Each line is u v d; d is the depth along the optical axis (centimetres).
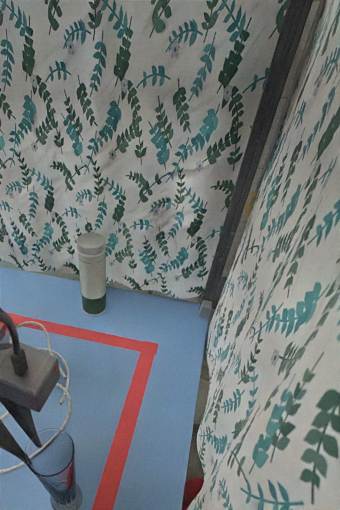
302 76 40.0
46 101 53.8
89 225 67.4
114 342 65.3
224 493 26.7
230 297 50.5
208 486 33.2
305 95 32.1
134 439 51.8
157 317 69.9
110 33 44.7
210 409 45.7
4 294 75.8
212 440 43.5
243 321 42.0
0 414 55.1
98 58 46.6
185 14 41.1
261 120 43.8
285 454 17.3
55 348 64.6
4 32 48.1
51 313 71.3
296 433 16.4
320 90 28.8
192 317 69.7
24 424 32.4
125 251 70.3
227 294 53.0
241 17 39.3
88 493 46.5
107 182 60.0
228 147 50.2
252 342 31.2
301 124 32.0
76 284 77.8
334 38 27.4
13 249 78.6
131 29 43.8
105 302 70.1
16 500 46.1
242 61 42.4
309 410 15.4
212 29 41.1
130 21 43.3
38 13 45.8
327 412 14.0
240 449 25.1
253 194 95.0
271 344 27.2
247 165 48.2
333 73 26.7
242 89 44.7
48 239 74.7
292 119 36.7
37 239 74.4
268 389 26.3
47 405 56.1
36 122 56.7
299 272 23.2
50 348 63.1
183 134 50.8
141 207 60.9
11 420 54.3
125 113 51.4
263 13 39.1
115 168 58.2
